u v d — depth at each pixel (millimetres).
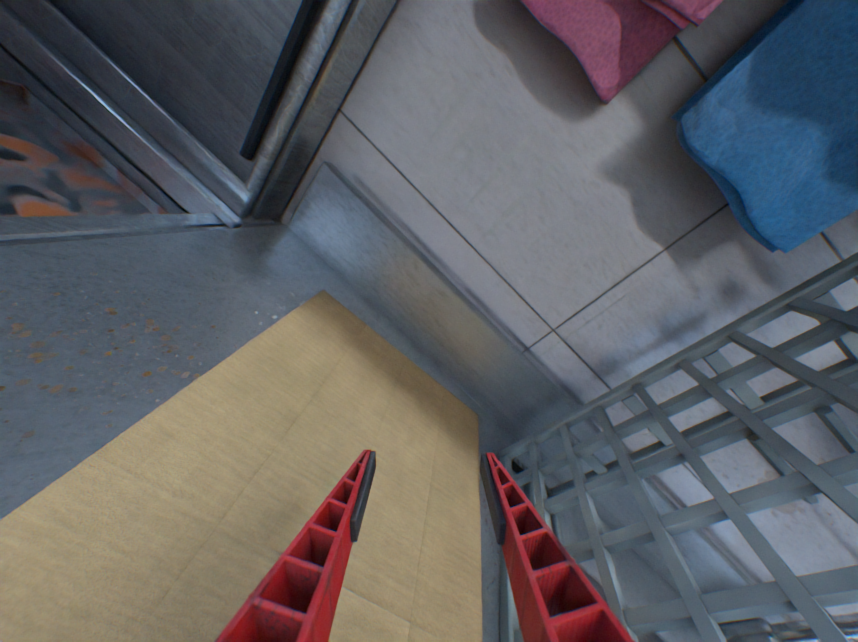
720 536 444
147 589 118
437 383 371
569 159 299
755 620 436
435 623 185
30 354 141
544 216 325
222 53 285
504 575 245
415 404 313
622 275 331
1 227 174
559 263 341
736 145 225
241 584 137
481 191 329
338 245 370
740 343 239
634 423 259
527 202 323
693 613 151
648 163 286
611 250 323
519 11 264
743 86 213
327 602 66
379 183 351
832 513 388
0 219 176
